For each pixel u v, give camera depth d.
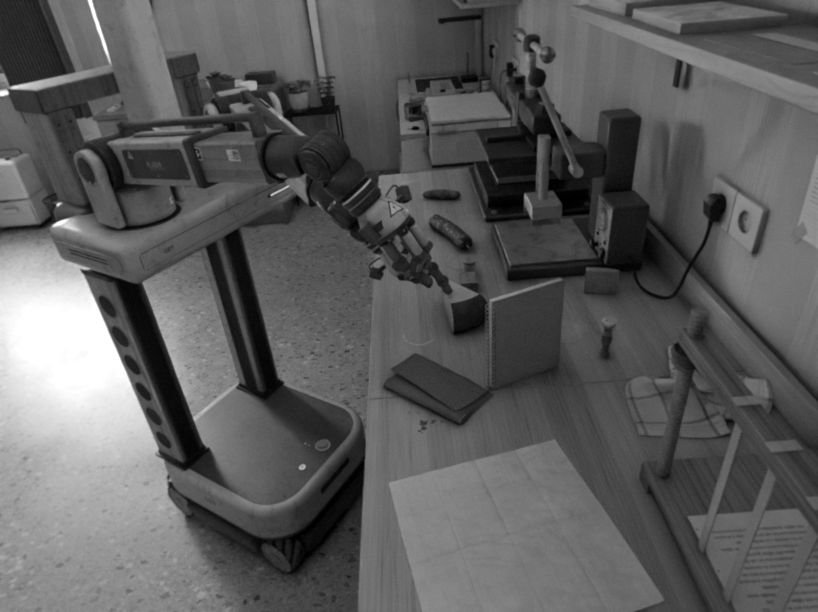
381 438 0.928
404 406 0.988
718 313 1.068
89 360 2.702
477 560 0.732
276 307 2.975
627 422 0.915
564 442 0.890
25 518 1.941
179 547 1.797
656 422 0.907
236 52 3.949
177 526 1.865
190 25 3.854
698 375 0.986
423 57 3.992
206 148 0.949
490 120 2.398
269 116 1.240
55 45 3.590
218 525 1.741
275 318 2.885
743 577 0.650
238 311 1.801
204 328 2.859
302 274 3.258
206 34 3.885
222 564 1.734
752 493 0.746
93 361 2.692
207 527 1.852
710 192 1.121
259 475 1.681
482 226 1.575
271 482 1.655
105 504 1.965
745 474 0.772
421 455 0.890
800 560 0.497
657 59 1.306
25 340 2.895
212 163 0.959
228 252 1.694
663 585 0.687
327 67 4.013
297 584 1.660
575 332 1.129
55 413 2.394
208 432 1.852
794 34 0.745
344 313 2.874
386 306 1.265
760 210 0.947
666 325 1.125
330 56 3.975
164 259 1.189
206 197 1.309
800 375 0.896
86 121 4.171
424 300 1.274
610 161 1.259
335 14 3.838
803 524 0.700
